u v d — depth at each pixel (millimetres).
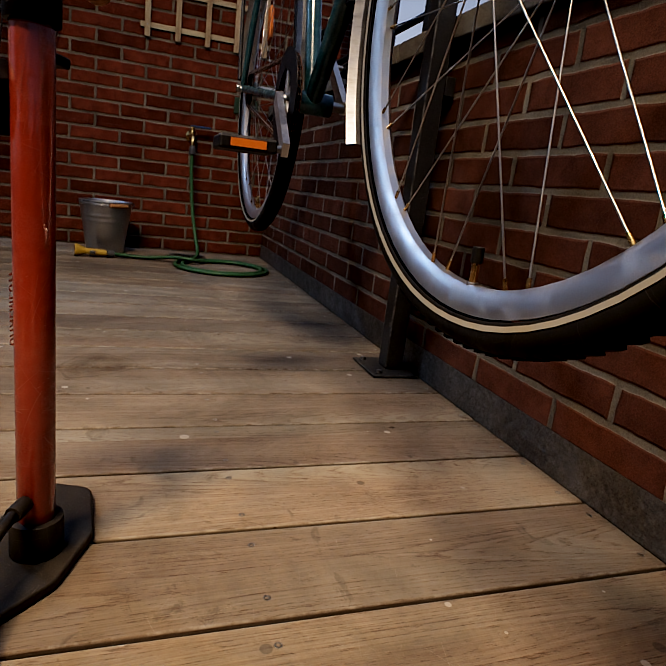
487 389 1060
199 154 2869
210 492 733
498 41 1068
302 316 1796
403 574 618
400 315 1304
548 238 918
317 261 2101
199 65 2761
